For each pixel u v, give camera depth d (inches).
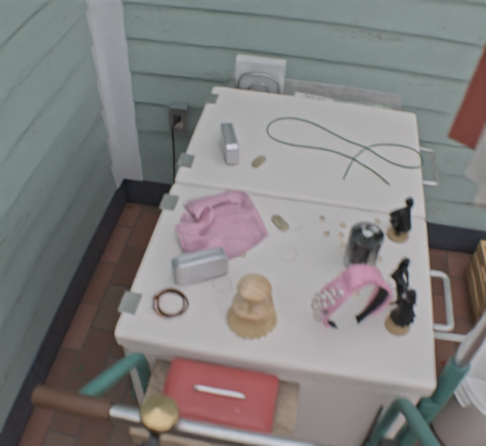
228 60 75.13
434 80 71.50
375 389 38.69
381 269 44.19
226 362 38.99
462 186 83.29
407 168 53.42
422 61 69.58
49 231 69.37
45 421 69.39
